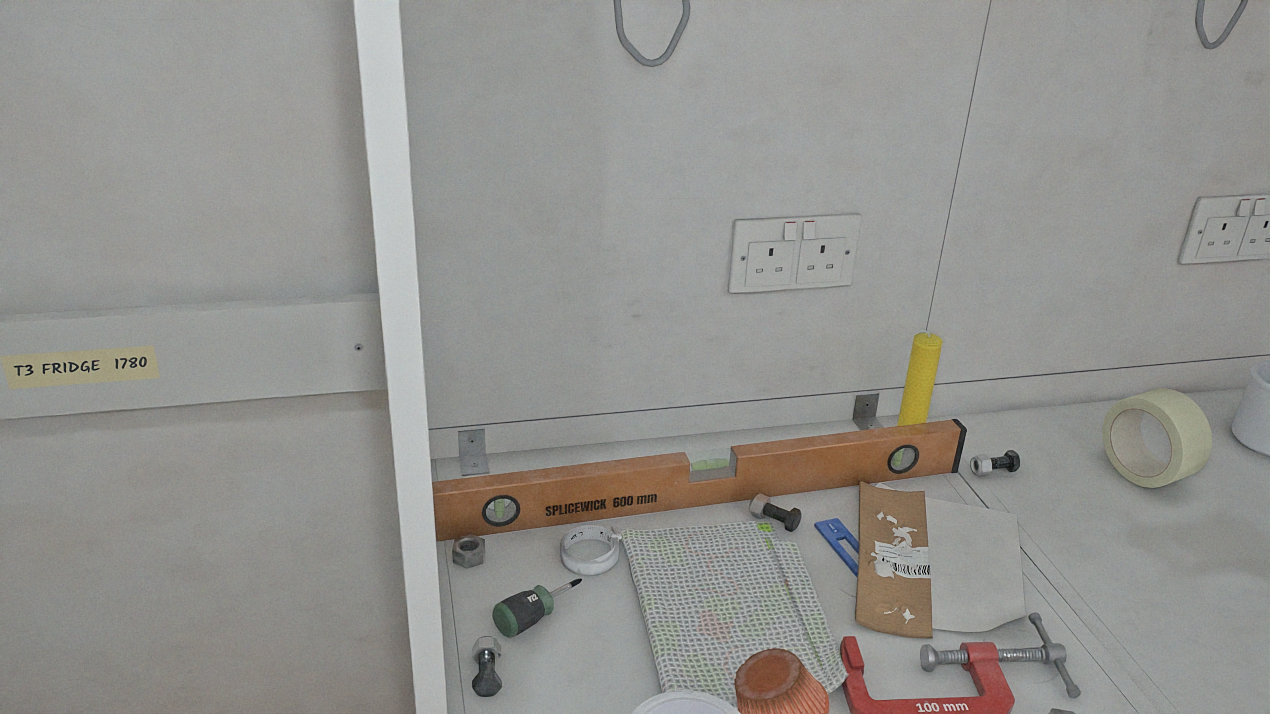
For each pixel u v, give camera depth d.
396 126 0.452
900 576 1.045
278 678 1.302
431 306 1.107
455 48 0.985
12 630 1.181
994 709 0.889
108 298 1.024
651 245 1.132
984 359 1.315
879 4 1.060
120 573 1.177
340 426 1.151
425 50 0.980
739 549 1.066
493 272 1.104
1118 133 1.199
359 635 1.299
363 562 1.247
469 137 1.029
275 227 1.028
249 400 1.111
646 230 1.122
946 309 1.264
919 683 0.931
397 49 0.437
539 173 1.063
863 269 1.209
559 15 0.992
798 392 1.273
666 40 1.027
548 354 1.167
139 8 0.908
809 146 1.118
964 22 1.090
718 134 1.087
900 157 1.149
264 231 1.027
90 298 1.020
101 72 0.926
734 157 1.104
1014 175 1.194
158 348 0.998
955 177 1.178
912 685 0.929
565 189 1.078
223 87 0.955
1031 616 0.987
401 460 0.534
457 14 0.971
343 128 0.997
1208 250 1.297
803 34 1.056
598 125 1.053
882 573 1.040
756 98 1.078
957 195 1.190
